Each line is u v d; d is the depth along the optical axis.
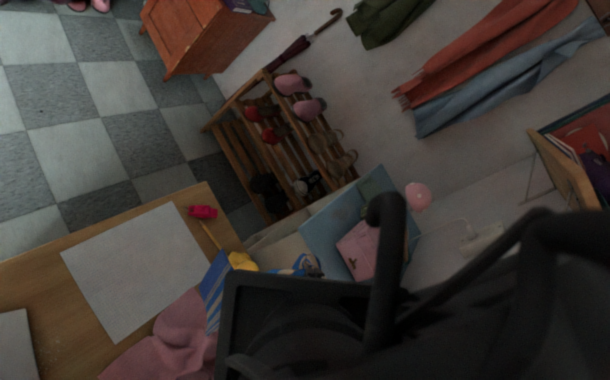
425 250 0.909
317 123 1.401
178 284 0.546
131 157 1.205
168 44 1.381
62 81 1.094
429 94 1.195
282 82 1.244
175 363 0.456
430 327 0.052
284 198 1.554
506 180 1.025
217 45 1.417
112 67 1.306
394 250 0.075
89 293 0.428
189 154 1.436
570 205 0.569
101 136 1.140
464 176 1.253
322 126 1.534
